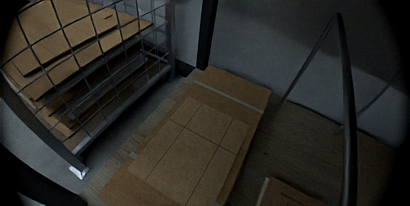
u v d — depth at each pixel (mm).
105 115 680
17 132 669
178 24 781
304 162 543
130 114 801
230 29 682
